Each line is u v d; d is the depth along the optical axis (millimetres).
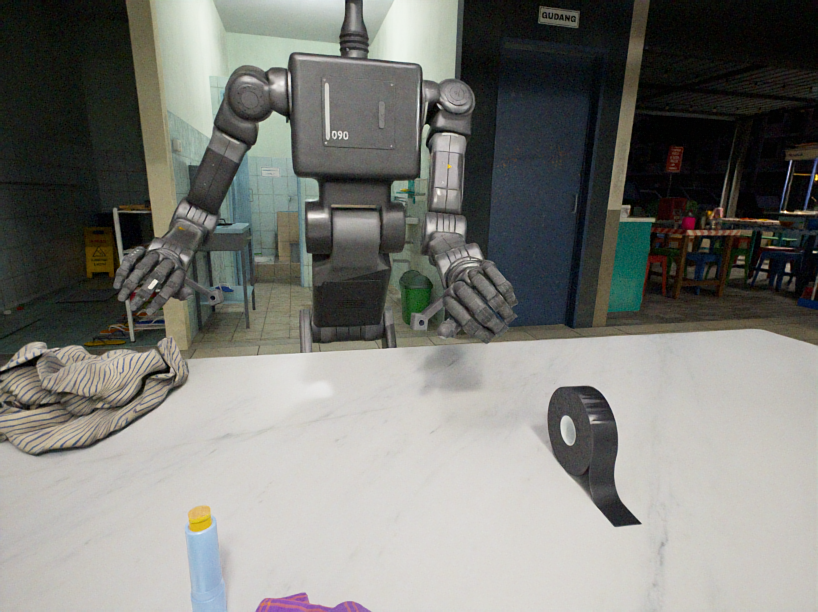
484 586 311
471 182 3183
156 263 651
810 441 512
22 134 4214
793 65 3632
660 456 475
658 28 3288
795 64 3634
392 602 297
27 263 4204
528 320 3674
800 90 6915
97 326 3454
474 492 410
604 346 830
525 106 3233
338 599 299
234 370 679
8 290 3911
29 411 469
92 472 427
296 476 427
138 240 5764
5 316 3668
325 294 1239
